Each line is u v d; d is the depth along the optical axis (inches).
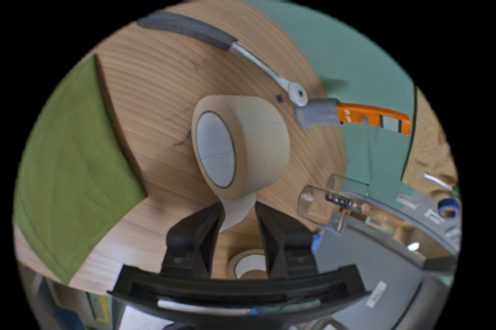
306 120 6.46
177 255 2.83
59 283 13.97
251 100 2.37
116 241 3.94
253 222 7.84
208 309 15.15
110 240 3.77
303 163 8.61
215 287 2.38
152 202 4.42
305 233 2.89
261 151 2.54
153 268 5.31
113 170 2.92
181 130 3.94
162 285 2.33
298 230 2.97
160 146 3.79
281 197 8.48
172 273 2.53
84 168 2.26
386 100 3.11
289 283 2.39
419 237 39.68
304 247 2.89
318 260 58.34
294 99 4.38
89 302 23.85
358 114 3.73
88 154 2.19
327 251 56.19
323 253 57.43
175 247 2.92
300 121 6.60
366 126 7.78
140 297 2.42
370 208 93.14
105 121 2.00
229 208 4.66
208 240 4.52
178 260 2.74
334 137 10.49
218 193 4.38
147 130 3.27
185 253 2.88
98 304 28.37
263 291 2.31
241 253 8.13
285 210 9.27
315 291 2.44
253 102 2.35
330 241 56.29
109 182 3.03
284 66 4.43
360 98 5.32
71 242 2.47
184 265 2.66
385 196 14.98
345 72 3.83
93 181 2.66
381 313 25.92
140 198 3.78
